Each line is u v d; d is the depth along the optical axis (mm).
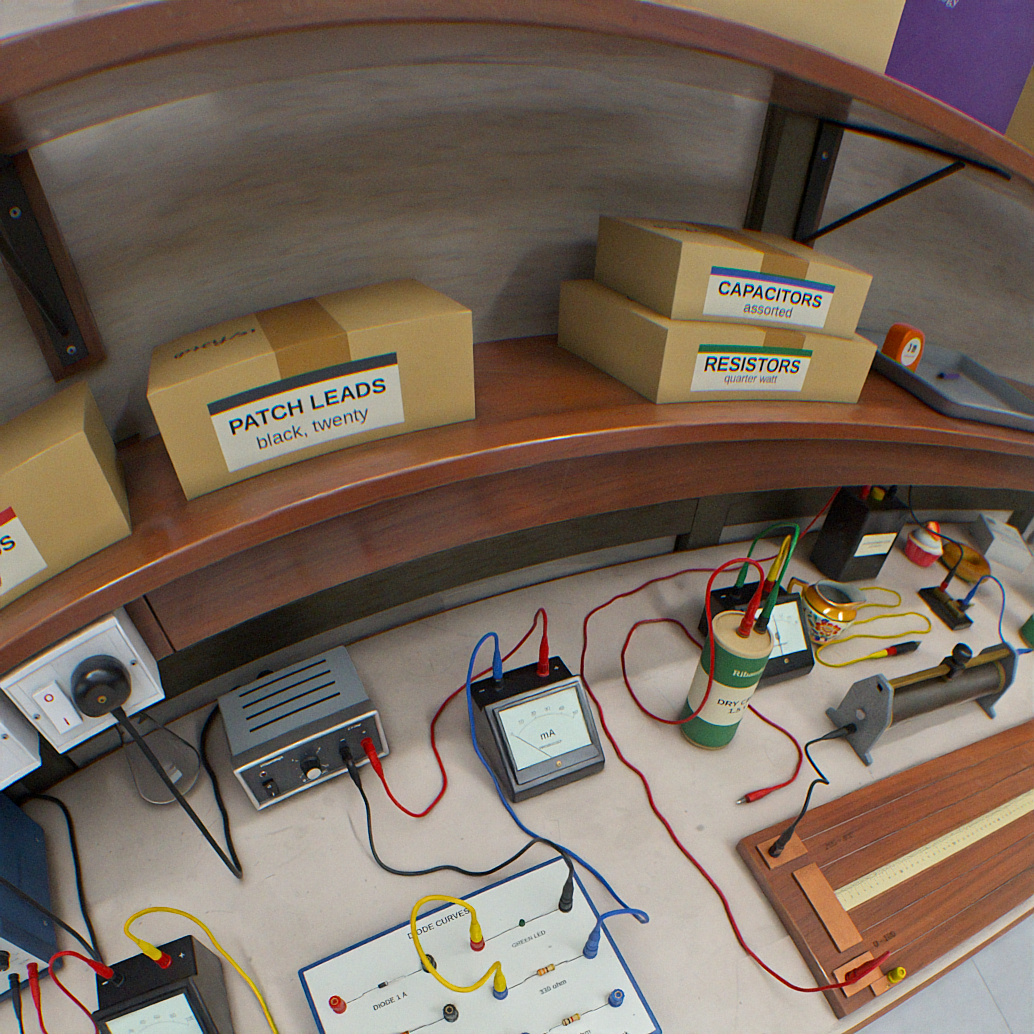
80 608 312
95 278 237
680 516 750
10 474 235
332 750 627
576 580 778
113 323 281
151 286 269
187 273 273
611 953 556
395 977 546
